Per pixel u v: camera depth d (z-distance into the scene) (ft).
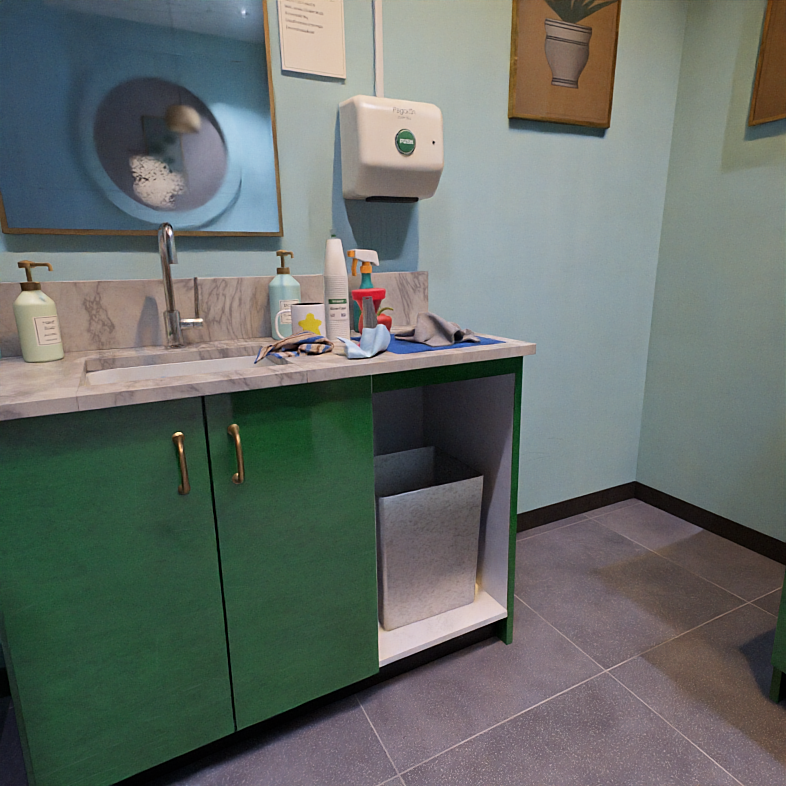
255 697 3.651
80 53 3.720
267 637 3.597
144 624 3.199
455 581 4.662
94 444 2.872
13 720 4.186
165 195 4.116
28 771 3.142
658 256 6.857
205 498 3.206
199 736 3.519
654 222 6.701
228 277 4.458
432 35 4.899
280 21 4.280
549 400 6.523
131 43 3.836
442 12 4.898
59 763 3.147
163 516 3.116
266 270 4.647
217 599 3.377
